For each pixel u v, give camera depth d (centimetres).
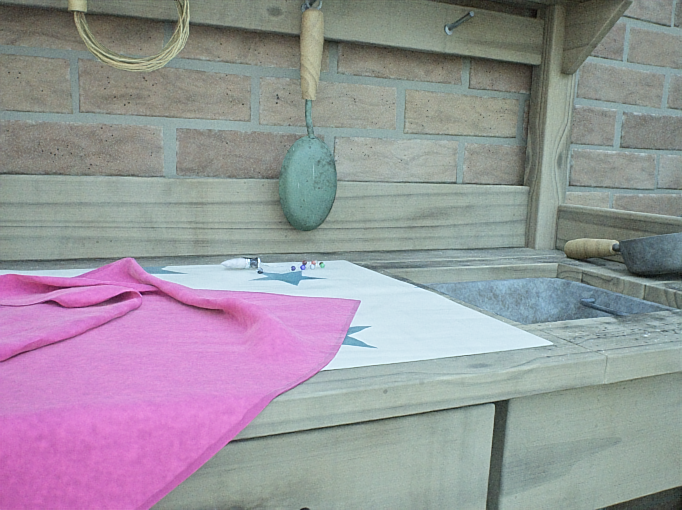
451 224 94.1
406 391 37.2
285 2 78.3
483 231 96.7
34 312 45.6
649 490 52.4
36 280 53.0
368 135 90.5
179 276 65.5
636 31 107.5
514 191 97.8
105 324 45.8
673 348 46.5
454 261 83.8
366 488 38.1
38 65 71.8
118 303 49.0
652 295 71.8
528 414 45.1
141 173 78.6
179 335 43.9
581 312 78.7
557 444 46.9
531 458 46.0
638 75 109.4
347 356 41.1
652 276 77.7
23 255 71.3
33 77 71.8
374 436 37.7
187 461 31.4
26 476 28.6
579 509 49.2
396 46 85.7
